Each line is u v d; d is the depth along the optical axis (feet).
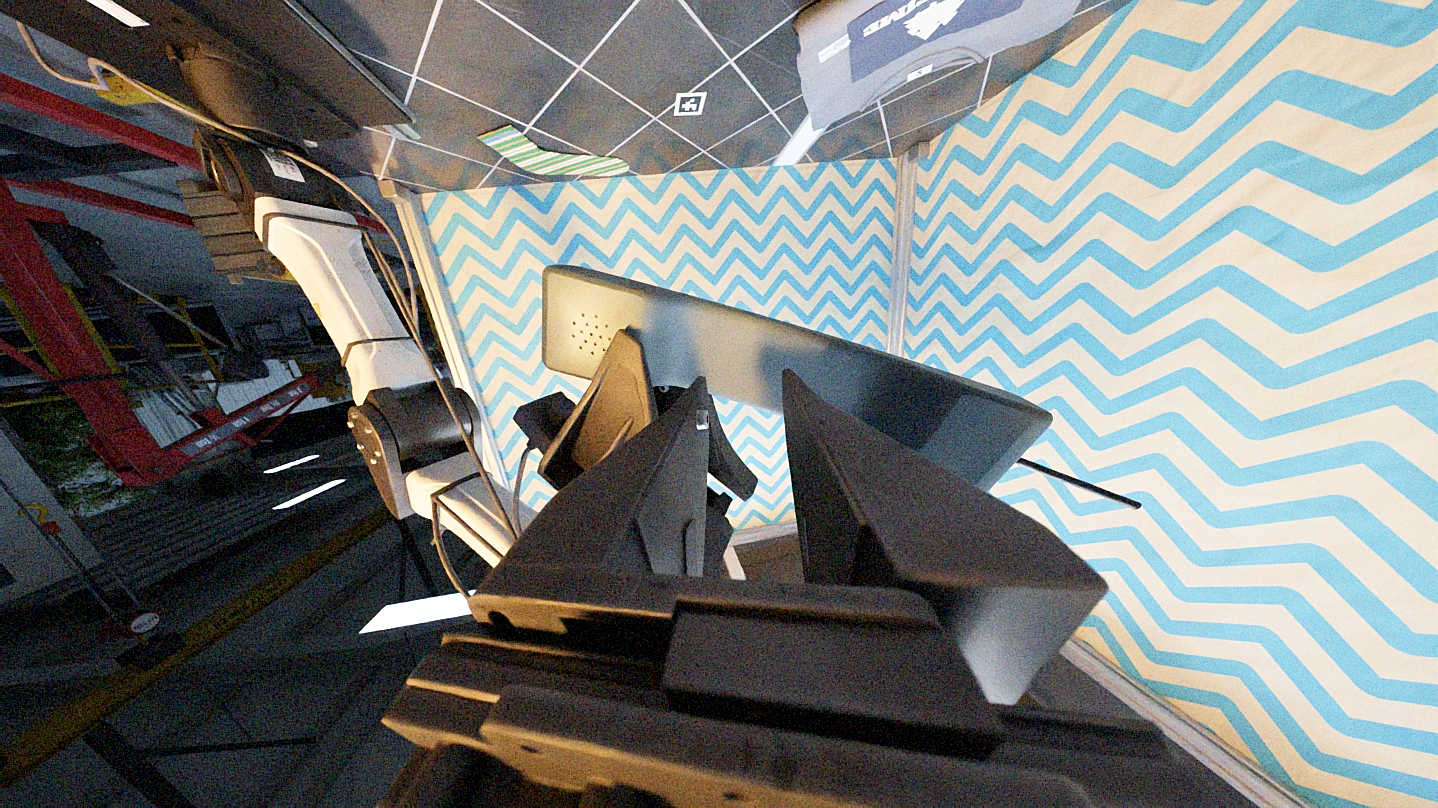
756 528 2.951
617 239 2.157
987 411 0.347
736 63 1.275
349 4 0.891
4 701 10.399
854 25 1.052
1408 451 0.819
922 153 2.077
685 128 1.647
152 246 7.663
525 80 1.231
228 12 0.771
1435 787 0.821
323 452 35.296
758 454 2.768
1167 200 1.170
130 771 6.377
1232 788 5.374
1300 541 0.999
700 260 2.264
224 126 0.848
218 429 5.043
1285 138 0.926
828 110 1.493
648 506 0.175
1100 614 1.554
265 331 18.198
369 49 1.027
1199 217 1.106
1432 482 0.793
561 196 2.045
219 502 23.436
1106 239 1.349
